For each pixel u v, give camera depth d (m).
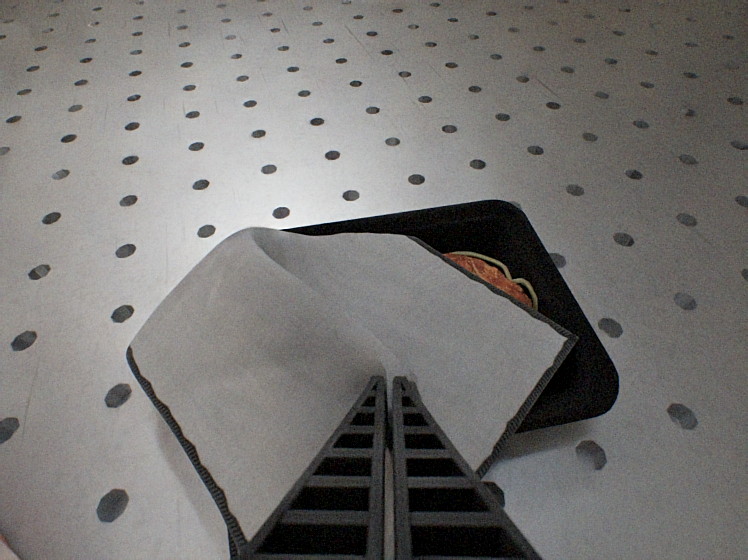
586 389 0.169
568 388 0.185
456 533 0.065
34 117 0.351
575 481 0.169
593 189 0.280
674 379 0.195
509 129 0.327
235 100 0.362
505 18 0.463
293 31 0.452
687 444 0.177
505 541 0.063
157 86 0.381
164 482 0.171
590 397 0.162
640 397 0.190
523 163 0.299
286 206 0.275
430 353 0.172
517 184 0.285
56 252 0.253
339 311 0.133
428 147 0.314
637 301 0.223
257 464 0.133
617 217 0.263
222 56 0.417
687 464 0.172
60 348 0.212
